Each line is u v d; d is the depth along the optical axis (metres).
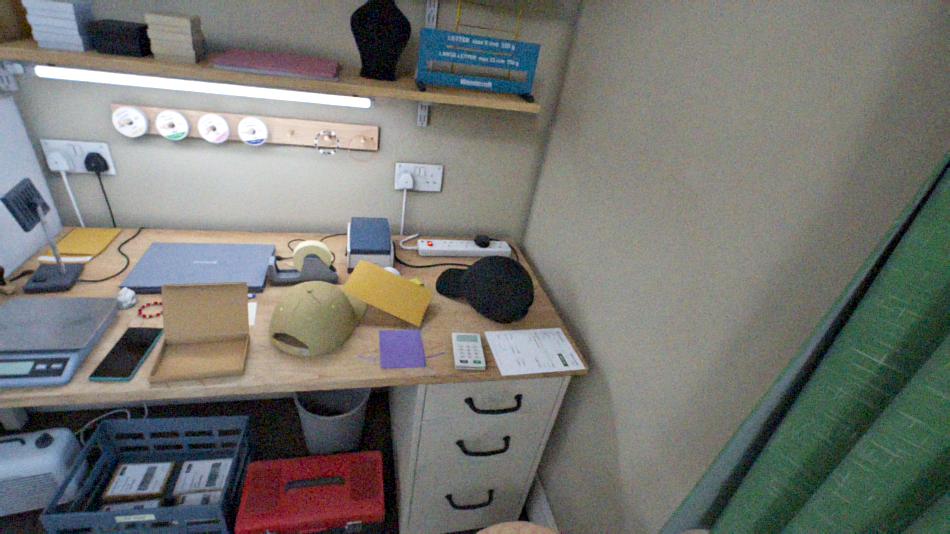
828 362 0.394
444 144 1.346
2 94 1.019
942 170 0.322
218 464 1.454
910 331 0.344
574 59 1.234
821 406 0.404
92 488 1.369
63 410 1.573
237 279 1.106
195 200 1.287
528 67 1.075
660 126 0.883
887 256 0.378
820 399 0.404
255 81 0.934
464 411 1.080
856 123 0.537
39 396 0.781
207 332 0.933
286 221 1.378
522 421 1.149
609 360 1.052
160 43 0.901
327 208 1.382
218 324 0.939
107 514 1.137
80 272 1.064
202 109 1.164
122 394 0.815
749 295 0.681
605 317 1.070
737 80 0.705
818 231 0.580
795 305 0.610
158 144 1.188
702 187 0.775
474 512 1.351
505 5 1.175
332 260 1.278
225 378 0.868
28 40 0.899
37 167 1.119
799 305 0.604
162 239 1.247
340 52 1.157
